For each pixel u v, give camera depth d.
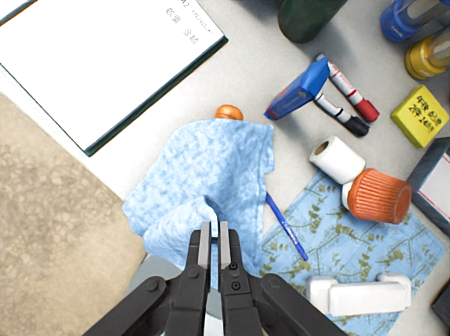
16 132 0.902
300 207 0.314
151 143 0.287
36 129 0.913
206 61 0.299
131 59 0.274
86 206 0.936
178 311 0.079
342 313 0.281
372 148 0.334
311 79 0.198
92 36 0.268
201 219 0.150
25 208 0.902
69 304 0.919
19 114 0.905
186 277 0.097
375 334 0.327
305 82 0.198
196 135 0.251
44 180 0.914
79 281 0.926
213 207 0.254
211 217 0.135
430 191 0.339
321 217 0.318
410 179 0.335
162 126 0.289
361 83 0.333
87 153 0.273
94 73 0.268
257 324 0.075
